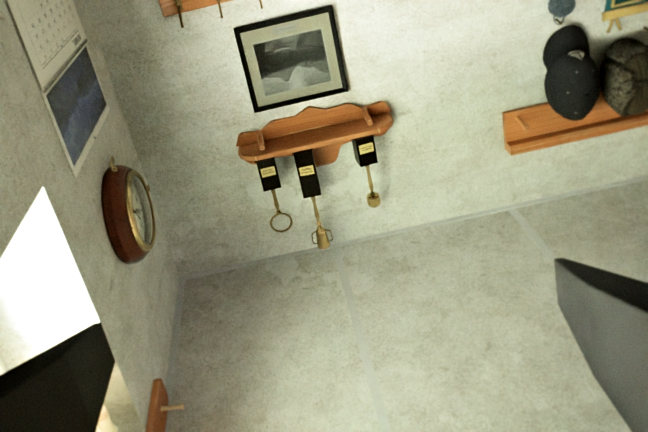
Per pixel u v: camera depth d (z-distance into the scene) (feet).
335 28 5.925
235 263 6.979
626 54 5.856
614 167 6.698
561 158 6.630
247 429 4.937
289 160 6.513
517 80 6.269
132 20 5.883
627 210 6.302
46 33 4.550
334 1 5.889
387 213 6.807
